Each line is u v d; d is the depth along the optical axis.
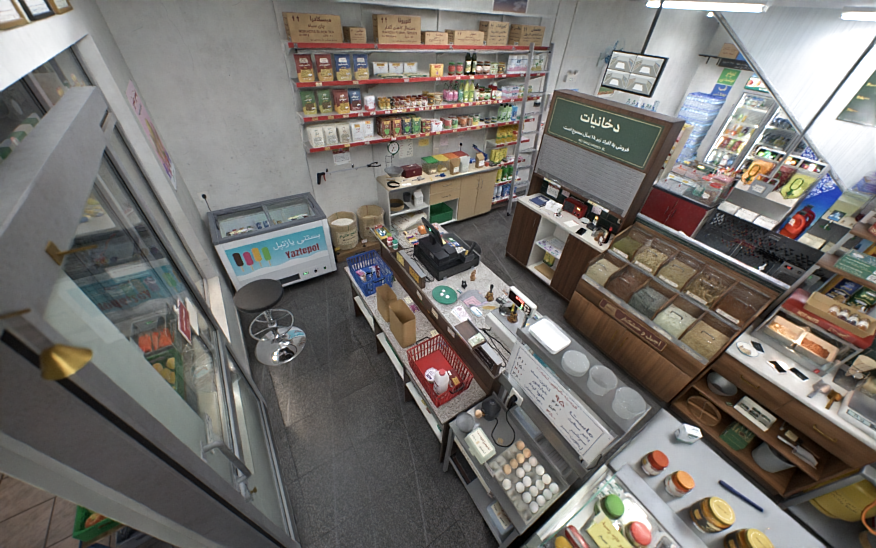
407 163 4.309
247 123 3.058
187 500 1.225
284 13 2.620
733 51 6.412
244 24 2.661
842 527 2.160
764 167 3.680
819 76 3.564
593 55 5.116
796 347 2.161
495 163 4.872
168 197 2.385
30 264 0.576
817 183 3.680
